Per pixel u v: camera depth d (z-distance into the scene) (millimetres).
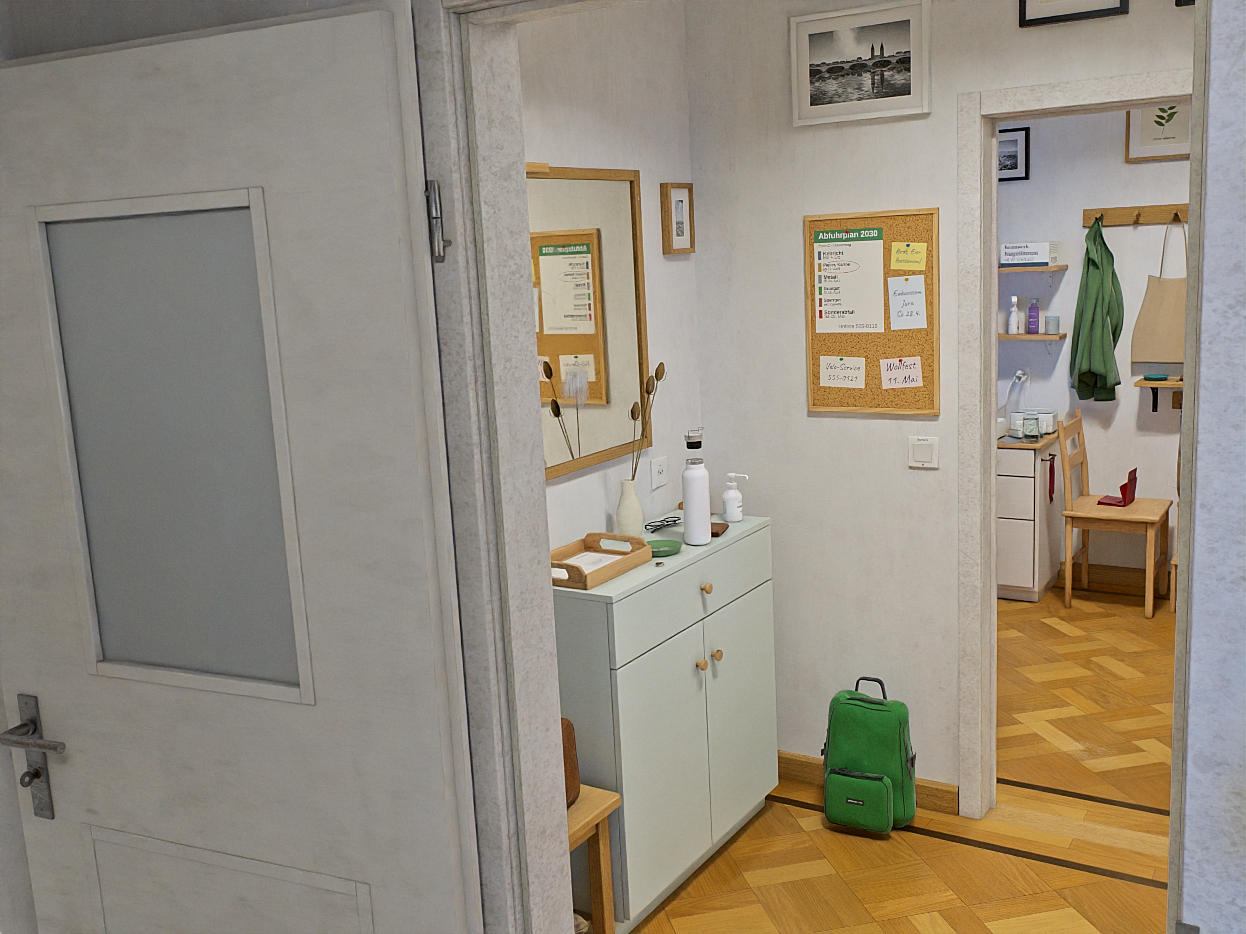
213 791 1737
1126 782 3773
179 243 1599
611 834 2983
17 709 1886
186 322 1619
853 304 3512
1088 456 5777
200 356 1620
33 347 1725
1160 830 3468
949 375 3409
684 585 3143
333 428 1527
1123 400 5647
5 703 1895
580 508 3322
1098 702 4407
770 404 3728
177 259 1606
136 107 1566
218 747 1716
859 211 3466
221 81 1501
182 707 1732
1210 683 1099
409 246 1454
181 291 1613
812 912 3144
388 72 1407
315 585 1586
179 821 1778
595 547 3234
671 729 3125
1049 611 5460
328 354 1509
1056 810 3618
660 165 3581
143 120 1565
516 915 1648
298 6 1572
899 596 3609
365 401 1498
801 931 3061
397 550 1520
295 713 1642
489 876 1645
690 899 3237
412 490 1493
